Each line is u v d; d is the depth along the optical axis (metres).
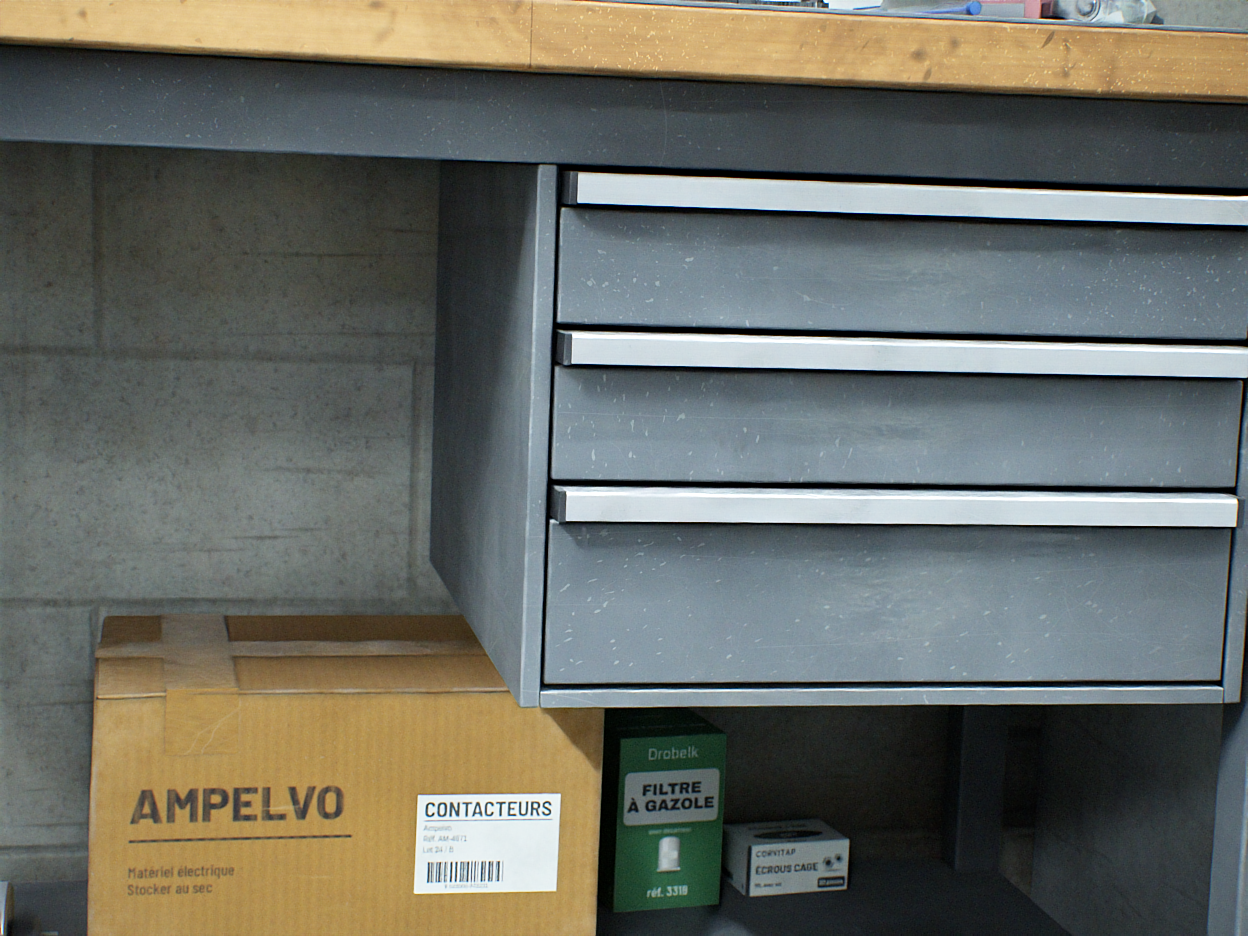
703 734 1.756
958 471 1.325
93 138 1.203
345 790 1.536
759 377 1.293
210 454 1.773
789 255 1.286
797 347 1.278
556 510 1.269
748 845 1.799
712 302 1.281
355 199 1.766
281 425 1.780
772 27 1.220
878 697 1.335
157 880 1.519
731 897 1.800
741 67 1.219
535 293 1.261
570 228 1.259
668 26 1.209
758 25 1.218
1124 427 1.341
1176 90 1.269
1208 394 1.348
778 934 1.718
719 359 1.270
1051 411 1.331
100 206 1.730
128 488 1.764
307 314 1.772
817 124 1.278
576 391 1.273
